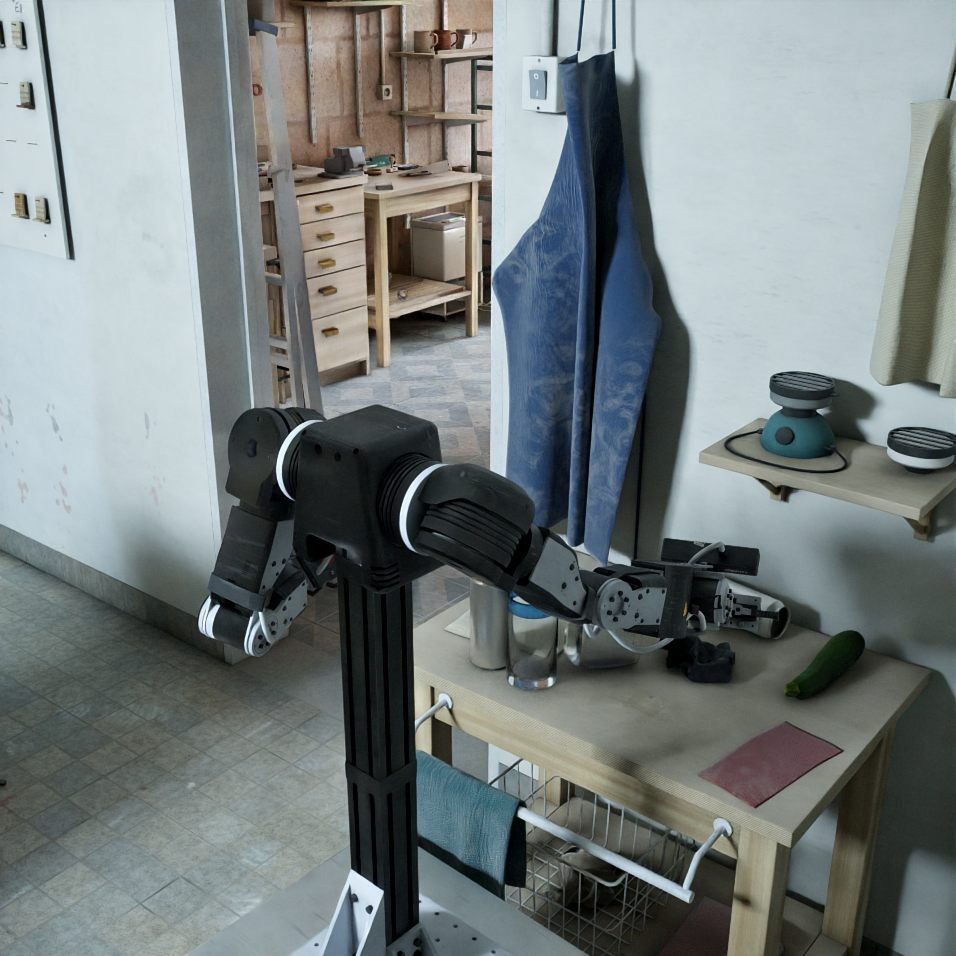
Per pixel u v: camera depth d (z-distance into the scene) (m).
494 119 2.130
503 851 1.768
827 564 1.979
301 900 1.712
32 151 3.003
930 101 1.619
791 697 1.821
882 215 1.751
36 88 2.913
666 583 1.411
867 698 1.819
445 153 6.450
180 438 3.022
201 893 2.394
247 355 2.960
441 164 5.835
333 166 5.060
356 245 5.210
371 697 1.387
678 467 2.106
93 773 2.752
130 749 2.838
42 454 3.477
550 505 2.222
